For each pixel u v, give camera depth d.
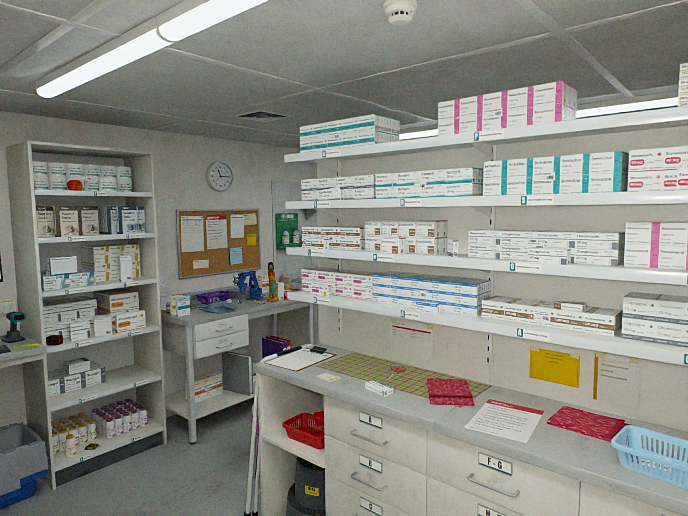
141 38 1.607
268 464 2.477
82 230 3.082
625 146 1.676
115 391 3.151
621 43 1.839
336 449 2.084
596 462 1.434
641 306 1.546
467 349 2.138
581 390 1.836
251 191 4.436
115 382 3.268
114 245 3.321
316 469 2.343
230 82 2.339
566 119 1.662
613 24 1.647
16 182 2.875
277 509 2.544
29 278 2.860
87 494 2.851
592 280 1.780
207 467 3.138
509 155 1.945
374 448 1.941
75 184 2.946
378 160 2.375
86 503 2.763
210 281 4.151
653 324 1.529
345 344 2.619
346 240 2.362
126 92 2.513
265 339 4.355
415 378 2.158
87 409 3.415
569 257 1.644
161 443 3.456
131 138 3.558
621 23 1.639
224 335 3.577
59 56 1.923
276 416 2.502
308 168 4.986
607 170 1.579
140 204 3.395
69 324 3.001
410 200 1.984
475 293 1.918
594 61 2.046
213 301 3.964
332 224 2.611
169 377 3.903
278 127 3.621
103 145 3.408
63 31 1.647
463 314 1.960
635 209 1.671
